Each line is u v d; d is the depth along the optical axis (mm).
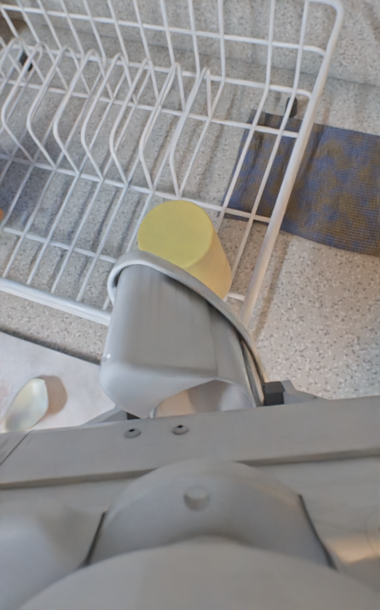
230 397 224
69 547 96
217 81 489
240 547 60
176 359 162
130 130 488
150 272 212
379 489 105
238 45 470
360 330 384
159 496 100
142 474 128
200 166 459
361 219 411
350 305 391
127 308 177
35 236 442
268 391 196
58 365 407
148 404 171
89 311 294
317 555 101
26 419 388
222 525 101
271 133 454
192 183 455
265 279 411
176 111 460
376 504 100
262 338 395
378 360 374
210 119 448
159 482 100
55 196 478
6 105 398
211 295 224
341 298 395
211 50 491
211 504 100
